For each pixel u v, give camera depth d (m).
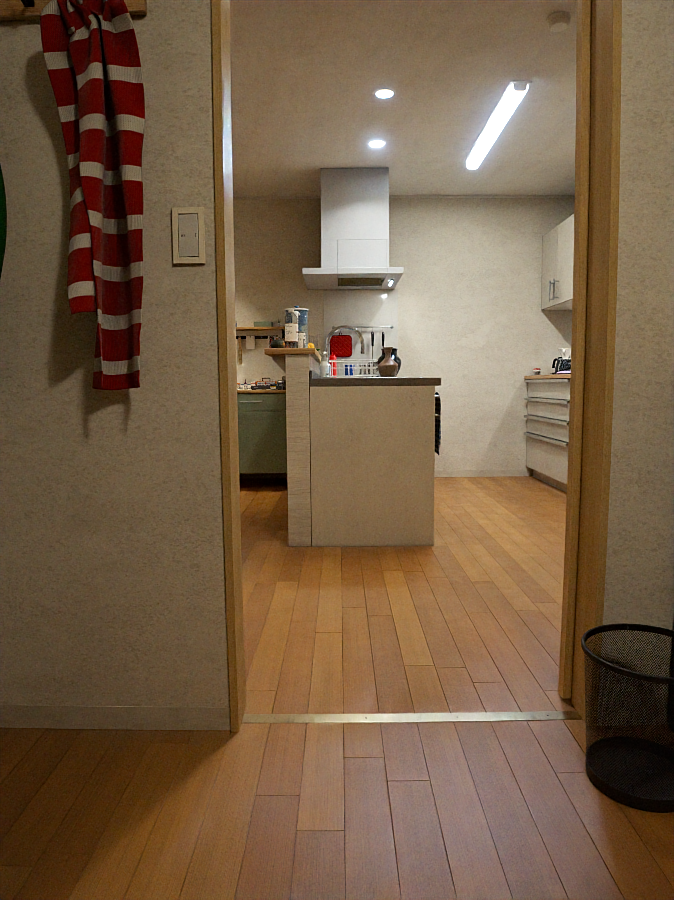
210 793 1.205
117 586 1.396
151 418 1.353
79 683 1.423
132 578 1.394
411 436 2.999
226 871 1.004
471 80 3.083
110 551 1.387
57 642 1.412
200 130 1.284
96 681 1.422
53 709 1.429
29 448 1.362
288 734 1.414
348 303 5.127
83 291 1.202
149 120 1.282
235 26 2.587
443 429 5.248
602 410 1.347
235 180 4.620
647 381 1.338
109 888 0.965
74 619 1.405
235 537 1.412
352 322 5.144
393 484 3.026
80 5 1.173
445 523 3.544
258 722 1.464
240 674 1.459
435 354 5.178
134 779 1.247
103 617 1.404
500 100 3.282
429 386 2.972
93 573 1.393
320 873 1.000
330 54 2.829
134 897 0.948
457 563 2.757
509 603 2.248
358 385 2.973
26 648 1.414
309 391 2.992
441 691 1.608
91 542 1.385
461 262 5.092
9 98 1.278
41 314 1.329
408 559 2.828
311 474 3.022
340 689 1.625
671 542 1.378
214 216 1.304
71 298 1.200
